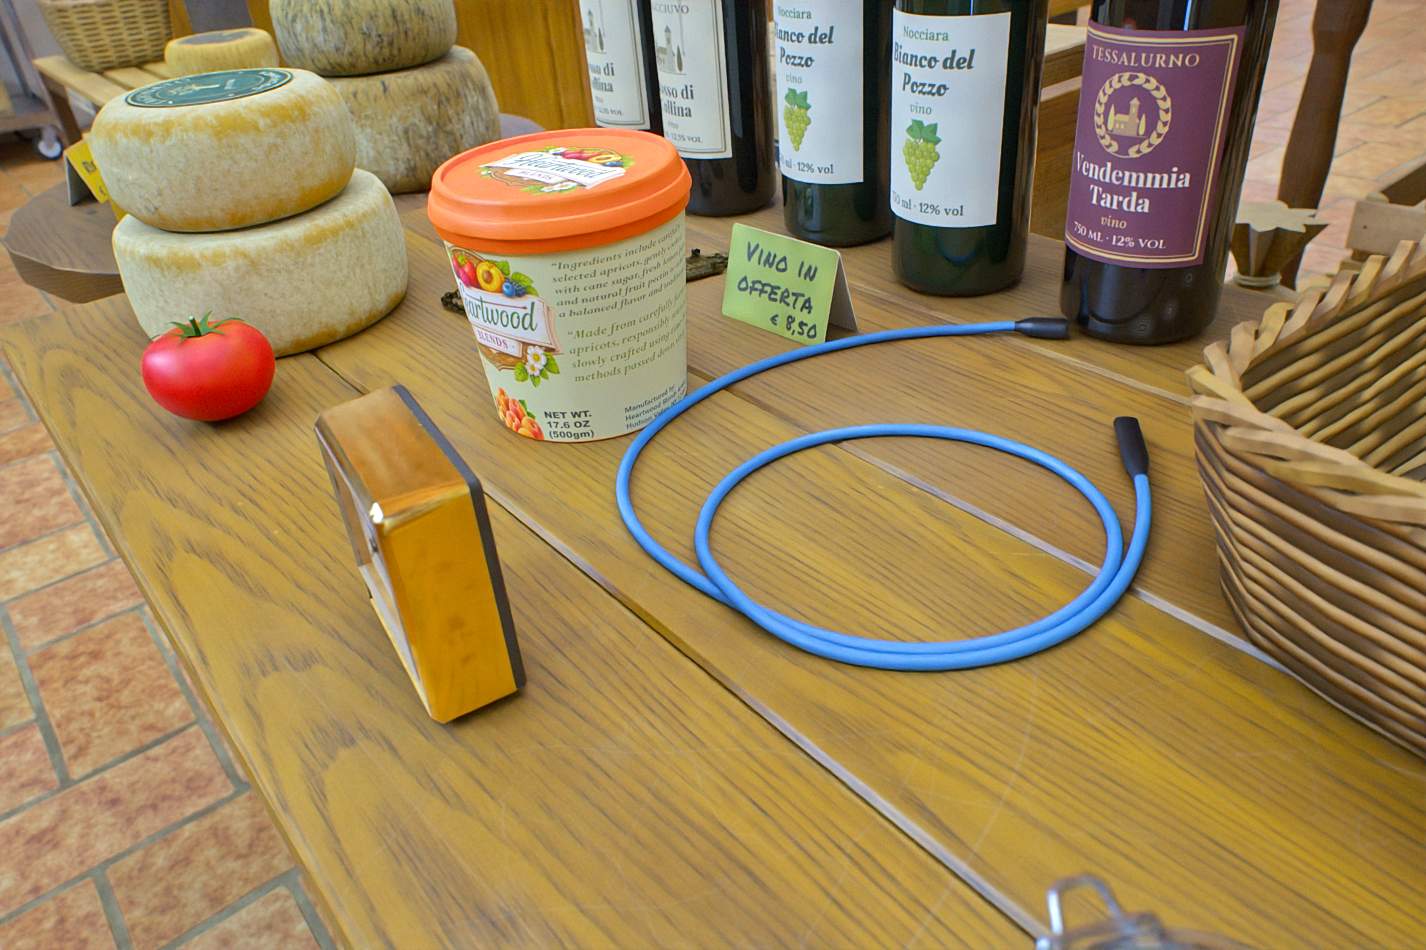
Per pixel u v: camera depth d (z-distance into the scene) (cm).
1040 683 32.9
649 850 28.8
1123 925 16.2
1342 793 28.6
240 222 54.9
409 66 90.0
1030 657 33.9
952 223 55.2
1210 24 43.1
